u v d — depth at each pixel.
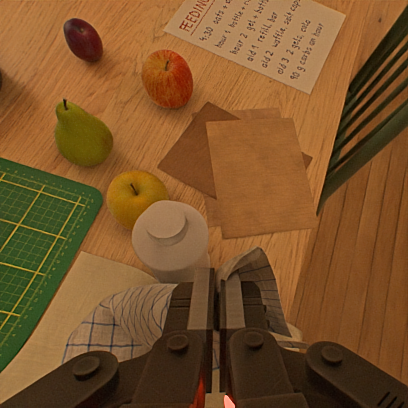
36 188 0.463
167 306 0.191
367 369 0.078
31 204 0.455
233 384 0.073
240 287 0.109
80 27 0.510
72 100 0.522
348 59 0.632
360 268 1.291
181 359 0.077
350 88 0.984
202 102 0.554
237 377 0.073
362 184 1.426
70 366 0.074
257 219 0.491
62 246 0.441
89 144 0.435
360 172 1.446
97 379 0.071
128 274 0.437
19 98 0.511
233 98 0.565
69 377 0.071
